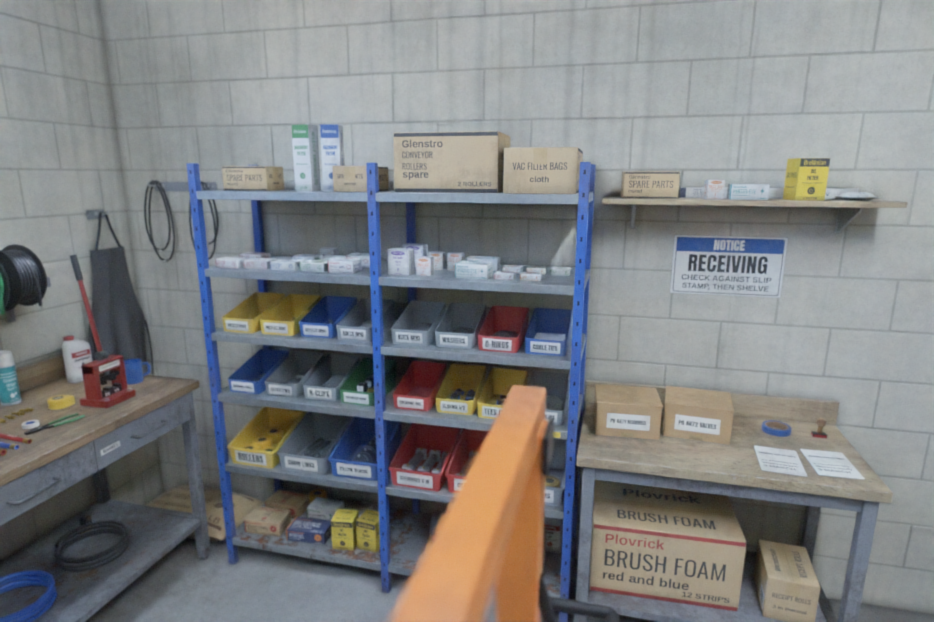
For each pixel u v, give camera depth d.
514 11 2.367
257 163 2.803
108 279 2.885
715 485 2.057
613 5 2.274
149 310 3.159
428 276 2.304
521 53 2.397
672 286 2.454
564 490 2.474
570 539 2.331
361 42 2.549
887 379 2.332
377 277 2.282
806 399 2.401
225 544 2.962
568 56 2.355
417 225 2.674
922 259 2.209
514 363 2.224
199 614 2.489
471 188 2.190
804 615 2.154
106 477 2.929
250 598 2.584
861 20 2.089
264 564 2.810
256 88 2.718
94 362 2.355
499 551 0.611
